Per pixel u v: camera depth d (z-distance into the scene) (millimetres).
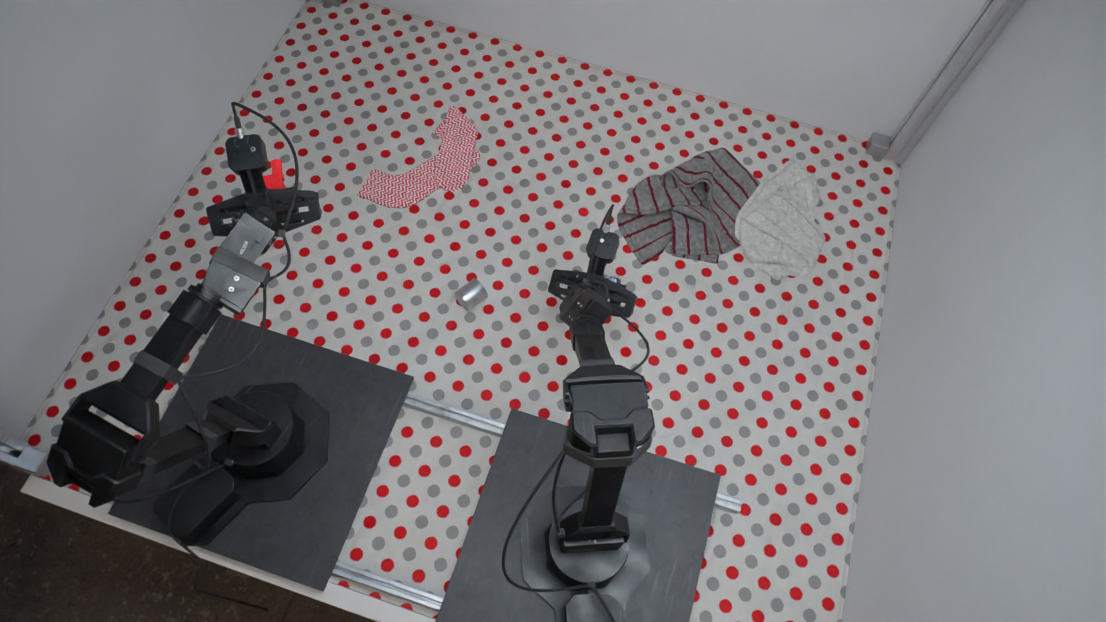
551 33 1694
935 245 1323
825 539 1289
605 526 1065
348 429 1303
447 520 1270
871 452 1327
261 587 1871
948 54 1429
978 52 1361
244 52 1600
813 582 1256
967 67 1395
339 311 1429
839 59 1517
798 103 1649
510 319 1441
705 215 1532
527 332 1431
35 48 1085
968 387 1050
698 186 1587
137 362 892
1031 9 1215
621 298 1278
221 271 929
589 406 892
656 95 1707
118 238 1387
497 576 1209
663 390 1393
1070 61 1036
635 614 1195
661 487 1287
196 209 1511
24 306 1212
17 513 1915
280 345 1364
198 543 1198
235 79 1598
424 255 1492
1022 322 960
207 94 1519
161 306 1414
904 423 1226
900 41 1438
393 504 1276
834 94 1597
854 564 1251
